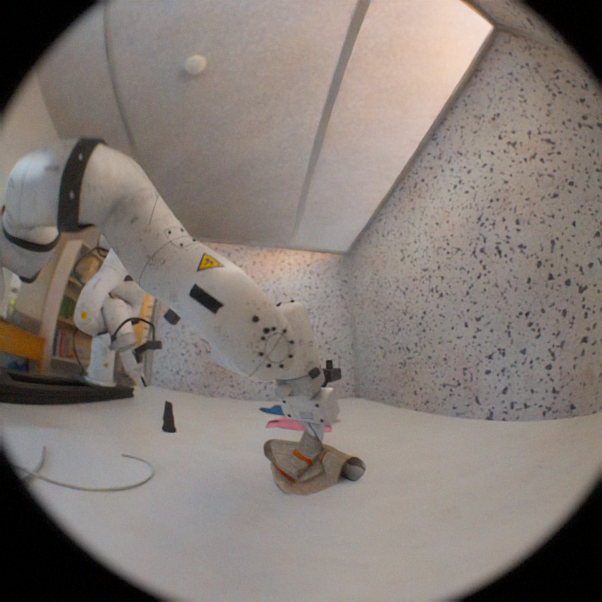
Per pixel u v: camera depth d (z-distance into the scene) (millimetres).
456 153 475
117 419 281
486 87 269
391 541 76
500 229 360
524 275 294
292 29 477
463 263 489
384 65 640
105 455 131
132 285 560
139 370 406
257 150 1200
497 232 370
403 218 802
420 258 690
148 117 779
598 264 107
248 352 166
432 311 607
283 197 1638
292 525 118
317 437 289
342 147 1193
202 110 858
